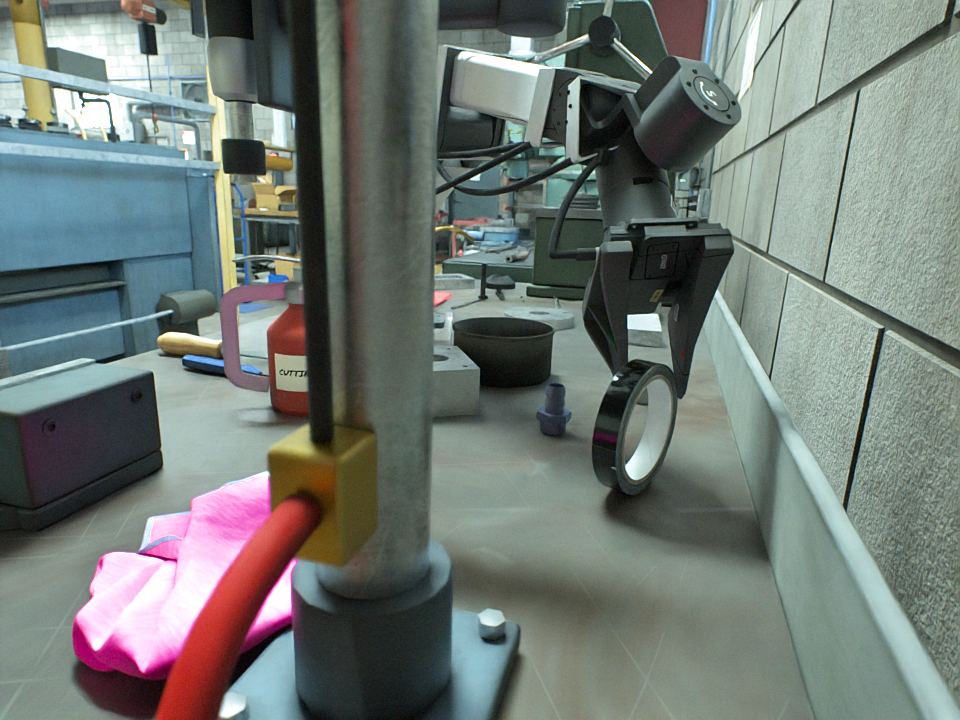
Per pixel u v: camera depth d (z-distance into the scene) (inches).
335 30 7.32
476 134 28.90
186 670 5.92
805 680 11.55
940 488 14.23
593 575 14.81
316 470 7.68
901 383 17.06
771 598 14.18
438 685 10.10
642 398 27.43
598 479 18.40
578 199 55.07
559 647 12.40
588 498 18.61
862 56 24.26
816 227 28.55
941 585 13.71
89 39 511.77
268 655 11.08
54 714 10.50
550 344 30.07
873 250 20.46
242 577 6.59
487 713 10.03
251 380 25.29
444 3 16.52
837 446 21.94
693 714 10.90
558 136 21.51
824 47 31.08
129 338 134.10
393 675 9.35
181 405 25.40
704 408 27.13
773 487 15.96
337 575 9.34
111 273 130.60
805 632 11.86
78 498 16.85
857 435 20.10
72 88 120.77
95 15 504.71
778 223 38.29
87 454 16.97
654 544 16.24
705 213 101.36
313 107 6.92
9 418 15.08
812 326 27.22
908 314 17.03
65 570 14.38
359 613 9.05
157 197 135.12
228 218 144.80
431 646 9.65
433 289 9.04
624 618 13.33
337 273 8.08
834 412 22.70
